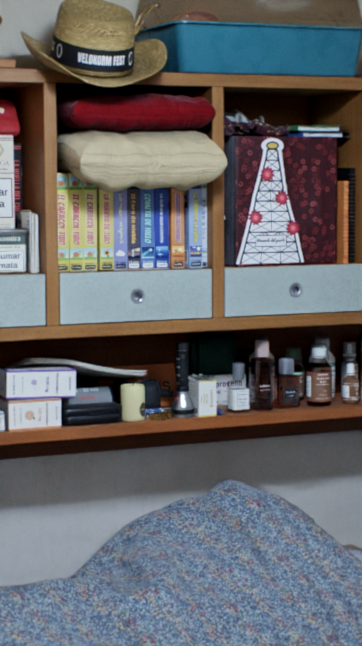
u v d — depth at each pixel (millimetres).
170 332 3105
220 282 3142
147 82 3037
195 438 3425
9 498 3276
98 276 3032
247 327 3176
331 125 3391
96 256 3063
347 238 3297
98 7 3019
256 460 3516
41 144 2977
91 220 3053
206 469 3465
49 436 3058
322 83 3200
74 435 3080
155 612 3019
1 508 3270
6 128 3038
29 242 3013
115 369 3154
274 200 3216
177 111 3003
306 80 3184
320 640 3117
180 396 3198
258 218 3202
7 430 3047
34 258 3013
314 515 3593
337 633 3139
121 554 3260
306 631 3111
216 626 3057
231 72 3104
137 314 3073
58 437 3066
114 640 3000
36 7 3208
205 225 3151
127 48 2942
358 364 3584
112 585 3103
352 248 3304
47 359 3095
